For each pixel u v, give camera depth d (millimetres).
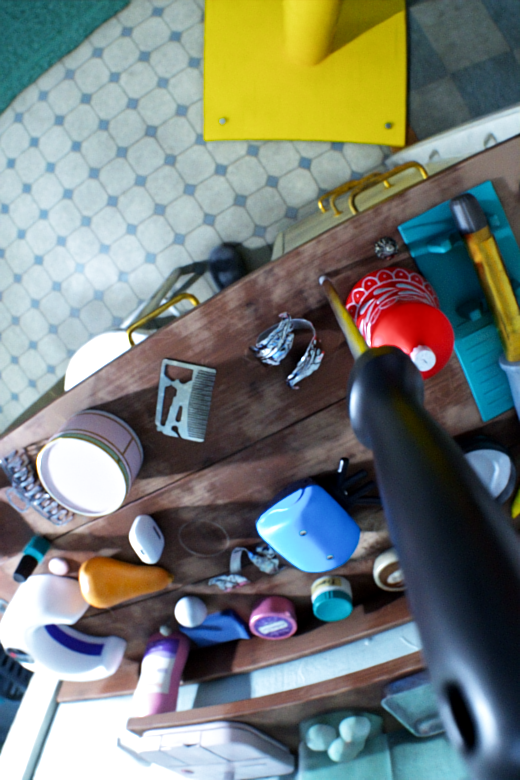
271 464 473
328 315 403
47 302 1268
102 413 447
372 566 535
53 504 488
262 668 550
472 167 339
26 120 1032
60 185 1119
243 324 409
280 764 370
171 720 390
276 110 1015
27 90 993
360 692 339
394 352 140
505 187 344
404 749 359
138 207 1147
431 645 61
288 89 990
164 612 591
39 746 570
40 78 979
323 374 427
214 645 621
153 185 1121
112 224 1168
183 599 555
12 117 1026
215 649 611
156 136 1063
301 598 565
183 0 892
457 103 989
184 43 950
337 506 443
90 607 599
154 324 1291
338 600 508
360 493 460
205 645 606
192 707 545
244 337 414
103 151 1080
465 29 890
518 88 949
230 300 400
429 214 356
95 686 650
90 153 1081
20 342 1326
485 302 376
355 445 460
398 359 138
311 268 385
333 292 303
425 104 999
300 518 416
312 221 873
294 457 468
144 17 913
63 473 419
